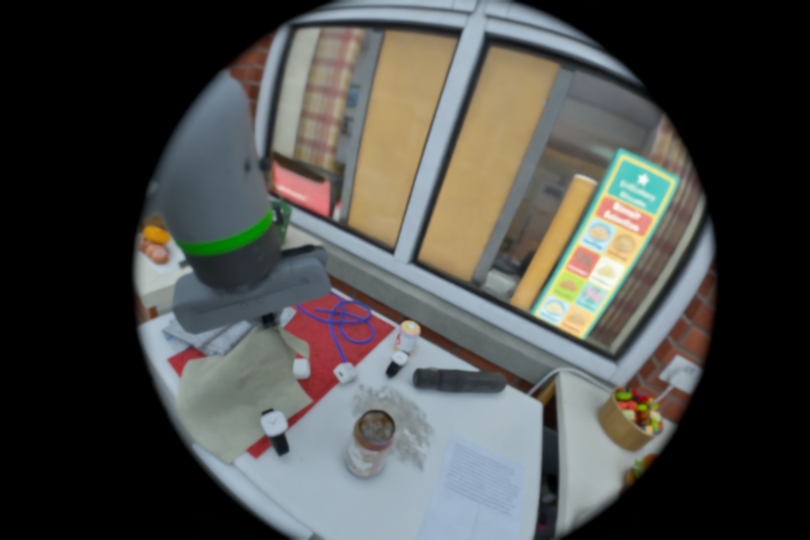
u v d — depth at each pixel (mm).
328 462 385
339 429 441
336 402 488
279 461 358
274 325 376
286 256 309
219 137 163
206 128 152
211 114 151
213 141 160
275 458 360
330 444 412
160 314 508
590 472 444
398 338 653
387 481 388
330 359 572
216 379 349
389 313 950
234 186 192
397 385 574
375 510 343
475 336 818
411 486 392
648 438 480
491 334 802
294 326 623
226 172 180
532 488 440
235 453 339
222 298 285
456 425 527
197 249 205
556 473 789
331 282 1017
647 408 550
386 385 564
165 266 552
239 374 371
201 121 147
